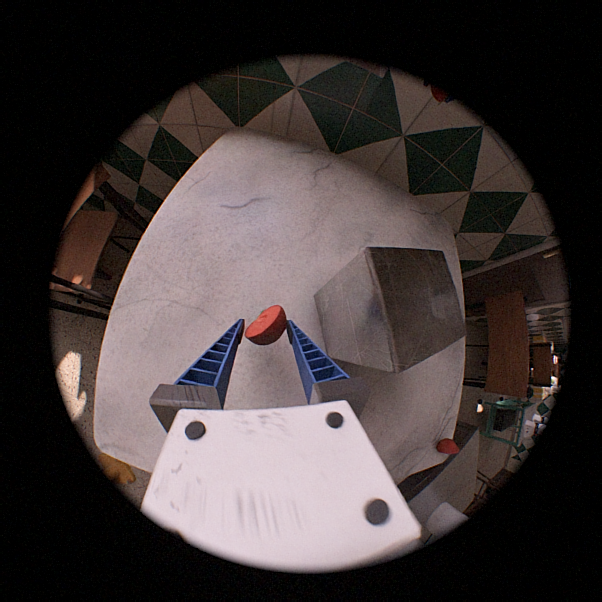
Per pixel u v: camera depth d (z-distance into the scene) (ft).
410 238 1.017
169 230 0.600
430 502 0.702
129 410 0.436
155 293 0.550
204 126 0.957
